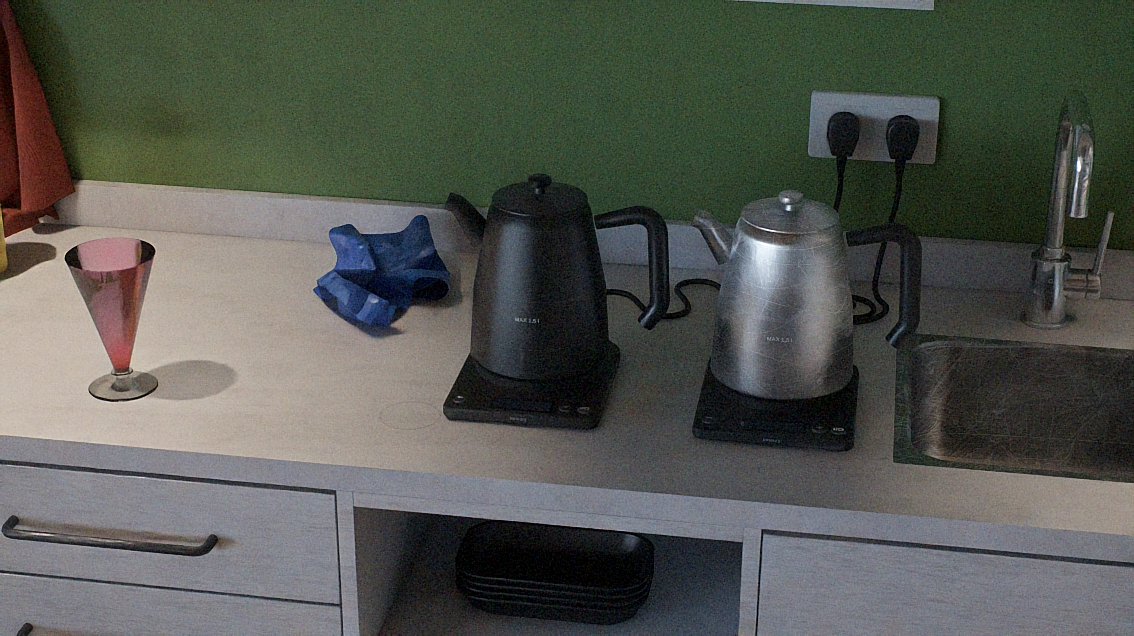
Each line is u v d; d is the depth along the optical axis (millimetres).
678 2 2312
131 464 1995
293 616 2040
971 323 2284
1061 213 2225
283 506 1985
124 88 2482
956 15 2262
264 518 1995
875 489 1914
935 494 1905
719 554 2274
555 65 2371
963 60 2282
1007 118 2302
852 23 2287
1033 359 2225
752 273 1993
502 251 2030
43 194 2489
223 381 2127
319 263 2439
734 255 2017
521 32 2361
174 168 2517
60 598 2082
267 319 2280
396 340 2228
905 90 2309
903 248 2001
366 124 2445
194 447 1985
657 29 2330
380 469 1946
